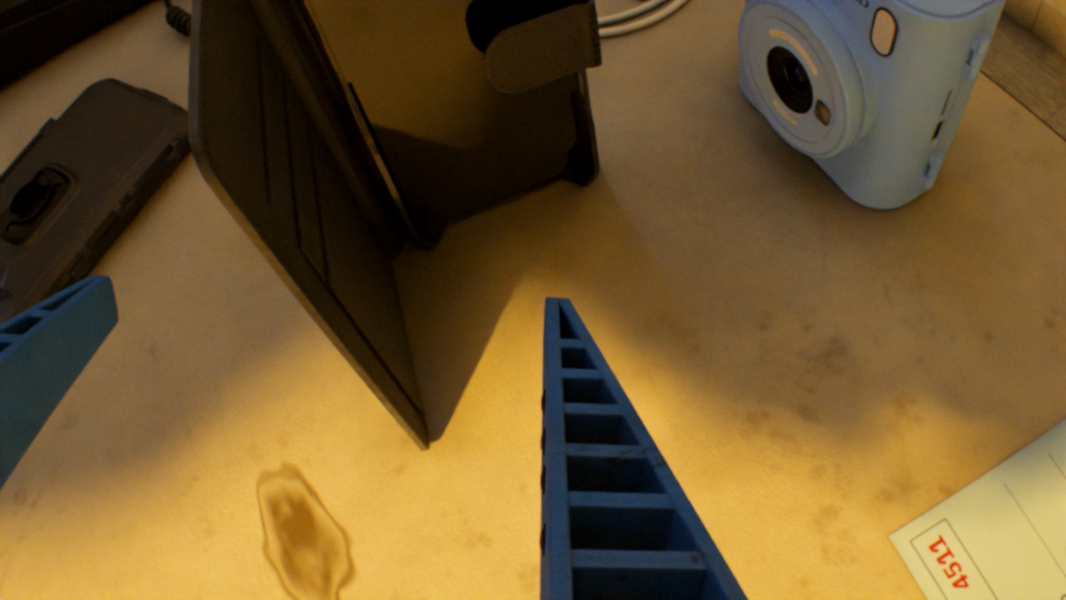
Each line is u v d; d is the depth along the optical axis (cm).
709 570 7.5
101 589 25.3
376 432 27.1
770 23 25.7
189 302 31.0
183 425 28.2
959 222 28.1
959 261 27.3
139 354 30.1
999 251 27.2
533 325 28.4
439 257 30.4
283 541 25.5
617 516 8.5
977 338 25.7
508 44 23.3
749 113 31.9
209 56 14.8
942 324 26.2
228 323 30.2
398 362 24.7
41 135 35.7
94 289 13.2
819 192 29.6
